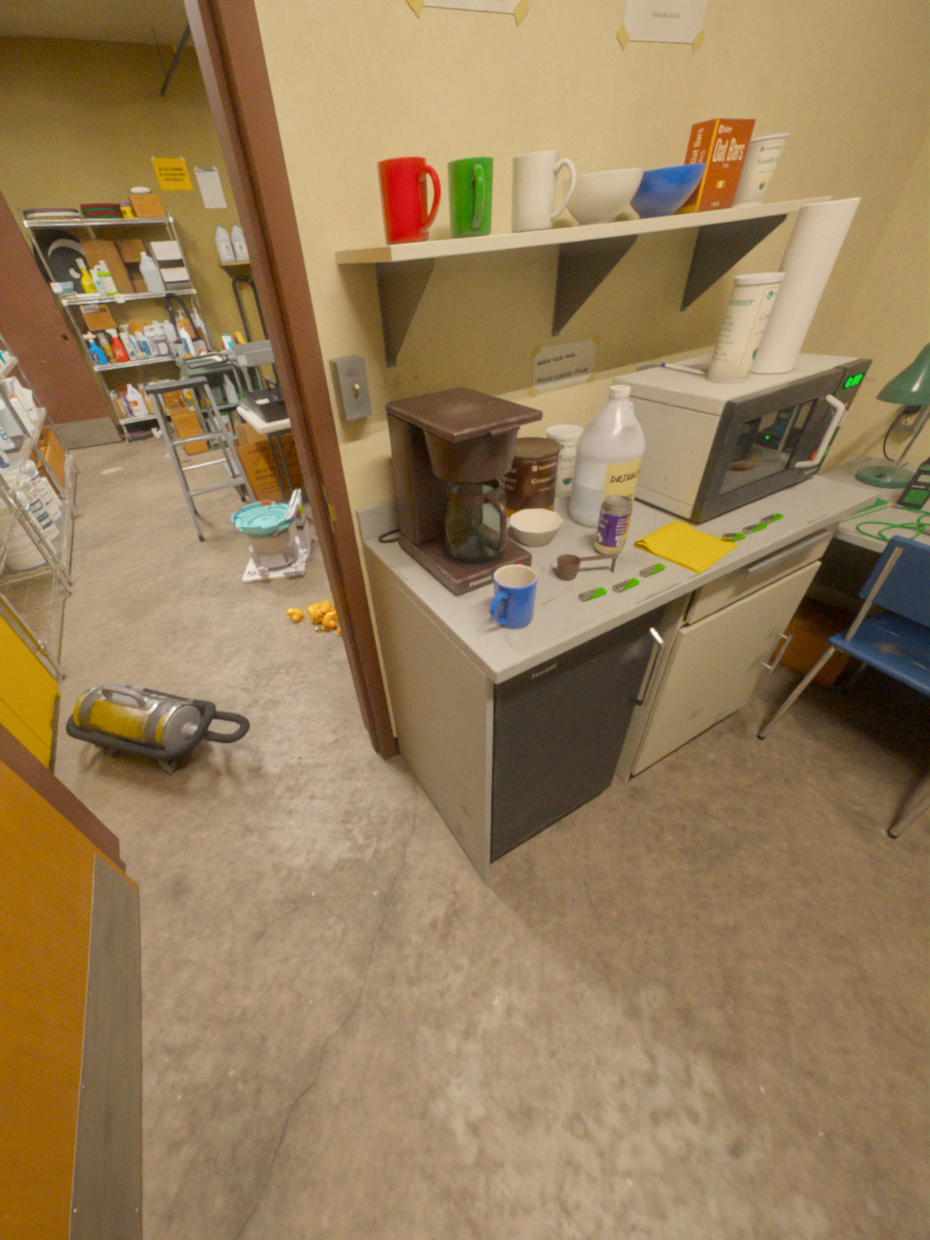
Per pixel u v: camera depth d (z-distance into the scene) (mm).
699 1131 1017
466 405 900
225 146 852
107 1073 1023
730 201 1078
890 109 1331
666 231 1188
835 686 1913
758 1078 1072
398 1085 1096
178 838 1601
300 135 775
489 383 1170
